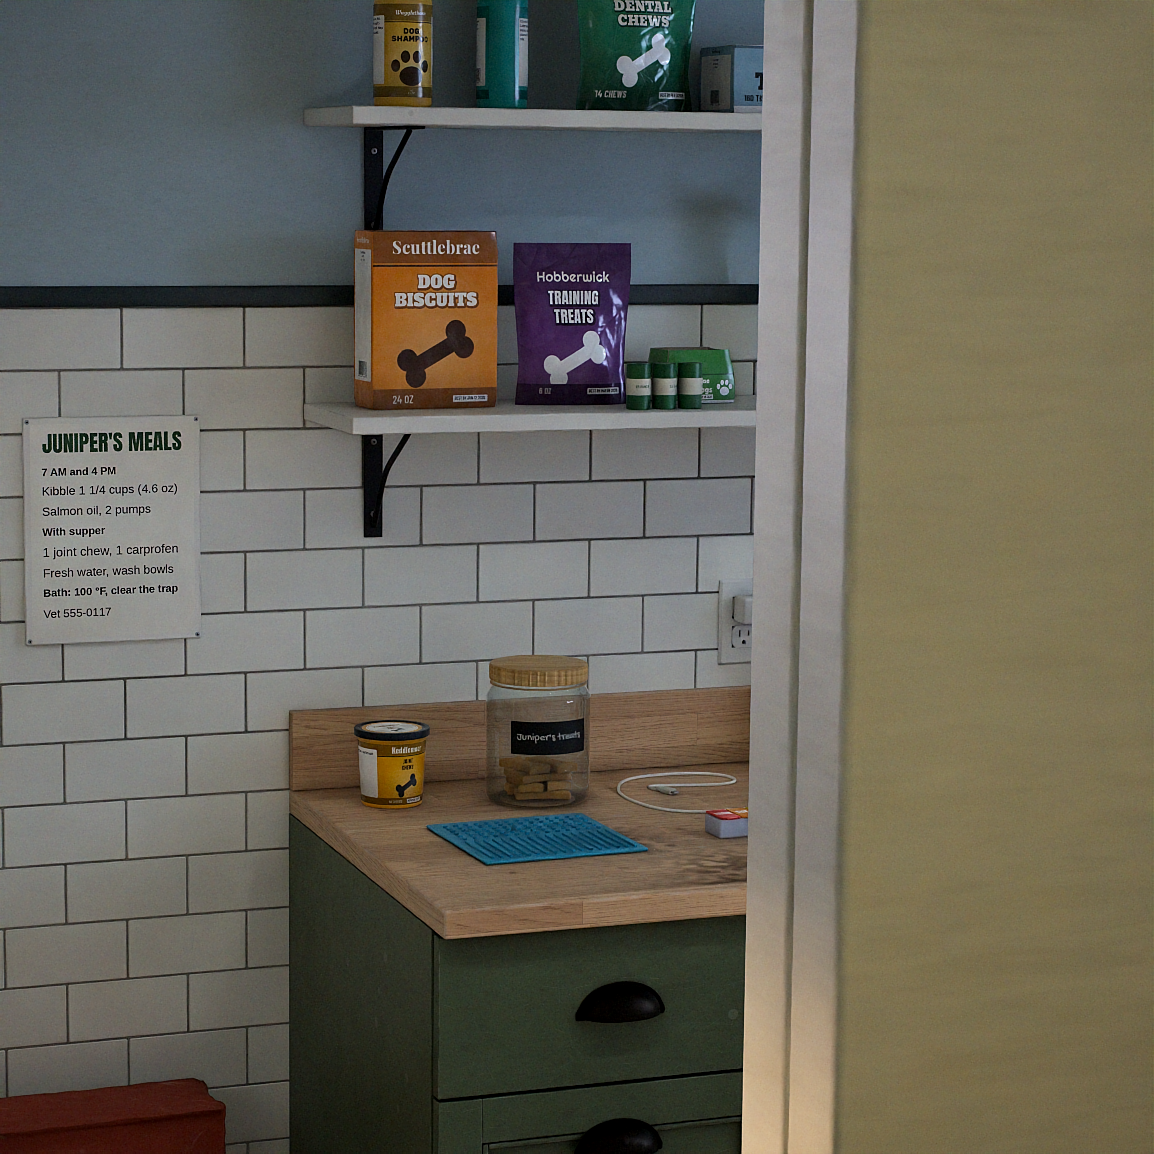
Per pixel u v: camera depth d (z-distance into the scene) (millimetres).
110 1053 3623
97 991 3607
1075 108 417
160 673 3580
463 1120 3124
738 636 3838
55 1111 3505
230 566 3593
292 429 3599
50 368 3484
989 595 423
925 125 409
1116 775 434
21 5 3414
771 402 437
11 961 3564
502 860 3267
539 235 3674
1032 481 423
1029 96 414
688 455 3785
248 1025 3682
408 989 3192
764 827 445
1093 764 433
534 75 3643
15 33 3416
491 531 3705
